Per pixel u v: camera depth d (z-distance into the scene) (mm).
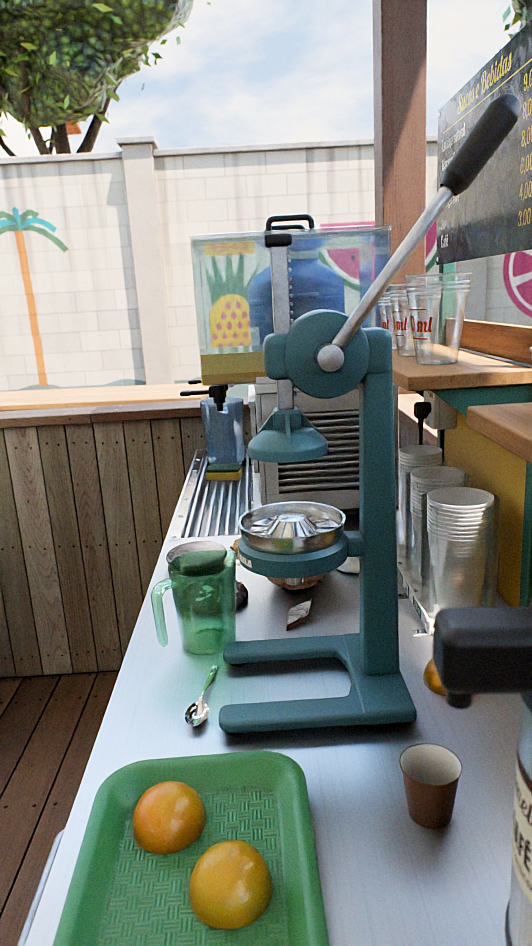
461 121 1051
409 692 807
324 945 476
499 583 1042
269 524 785
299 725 735
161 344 6540
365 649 797
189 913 529
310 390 703
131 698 826
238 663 875
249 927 515
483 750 699
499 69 887
